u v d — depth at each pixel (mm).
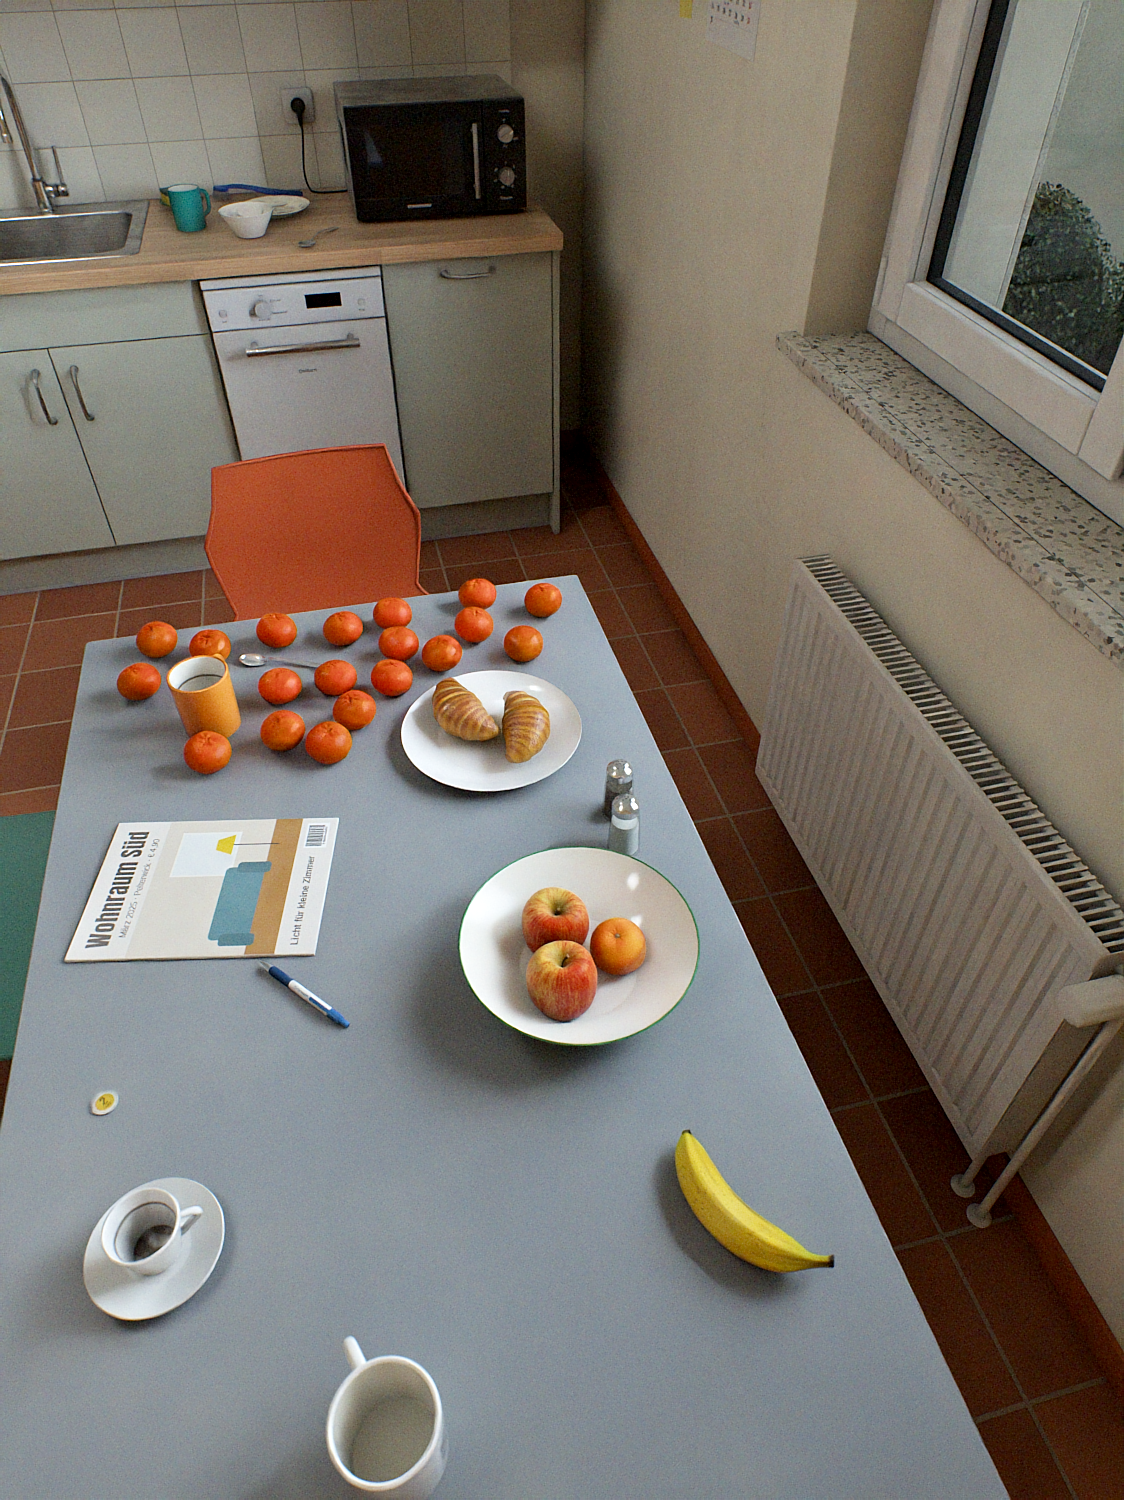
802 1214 904
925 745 1477
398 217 2667
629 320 2839
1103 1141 1380
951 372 1639
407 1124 969
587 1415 790
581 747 1367
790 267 1850
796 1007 1908
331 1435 700
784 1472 761
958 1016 1517
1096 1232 1429
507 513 3180
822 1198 915
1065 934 1230
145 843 1233
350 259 2475
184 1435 780
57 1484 757
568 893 1087
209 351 2577
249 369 2599
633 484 3068
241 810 1281
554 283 2672
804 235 1779
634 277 2734
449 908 1163
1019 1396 1431
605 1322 839
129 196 2793
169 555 2997
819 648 1771
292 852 1221
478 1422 786
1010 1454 1380
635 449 2988
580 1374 811
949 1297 1529
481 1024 1050
